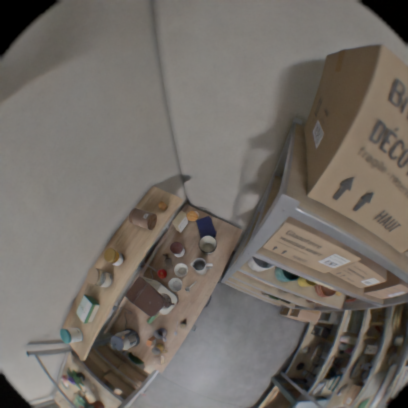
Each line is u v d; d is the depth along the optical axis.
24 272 0.224
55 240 0.378
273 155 0.640
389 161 0.092
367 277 0.298
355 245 0.203
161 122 0.697
